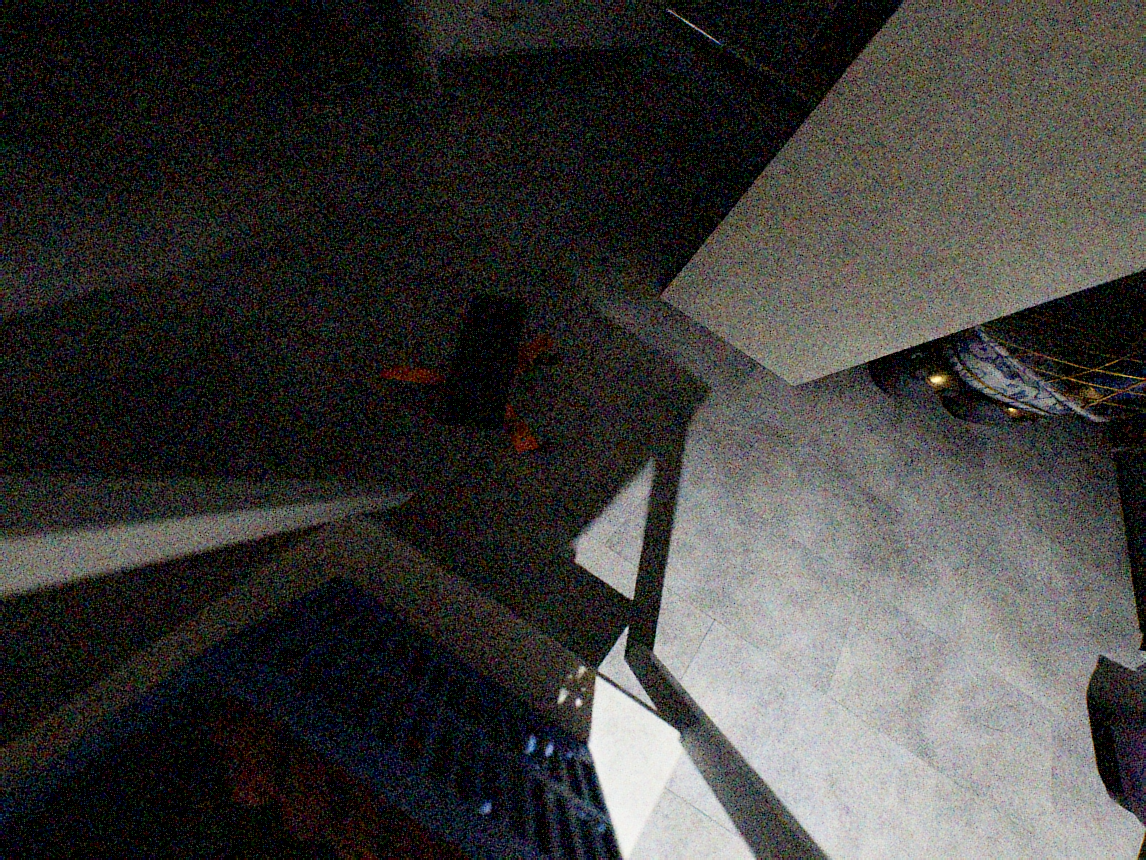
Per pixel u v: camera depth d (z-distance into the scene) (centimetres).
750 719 53.9
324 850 24.2
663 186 116.2
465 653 34.1
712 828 46.8
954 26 34.7
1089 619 84.1
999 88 36.2
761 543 67.8
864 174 47.9
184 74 78.5
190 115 74.0
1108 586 91.3
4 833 20.2
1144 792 61.3
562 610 53.1
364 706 27.4
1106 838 61.6
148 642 39.8
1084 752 67.8
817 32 160.2
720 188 127.0
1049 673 73.7
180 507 15.5
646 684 45.2
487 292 75.8
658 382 78.3
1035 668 73.3
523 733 29.3
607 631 53.6
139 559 15.1
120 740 21.6
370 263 70.6
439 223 80.6
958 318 56.2
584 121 120.3
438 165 89.2
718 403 80.7
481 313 45.4
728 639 58.2
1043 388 76.8
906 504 83.6
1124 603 90.2
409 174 84.8
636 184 112.0
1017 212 42.8
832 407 91.4
